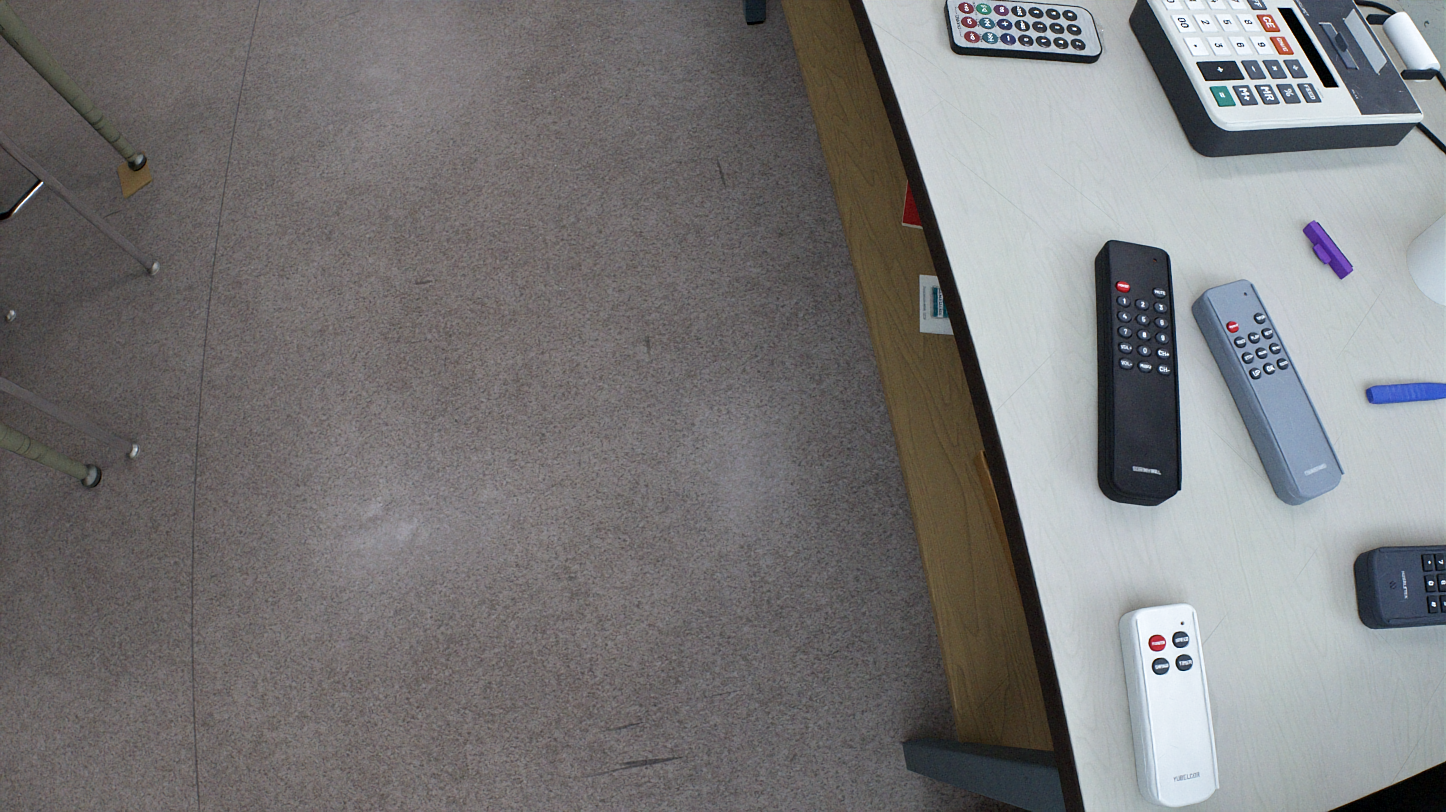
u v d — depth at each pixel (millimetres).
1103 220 549
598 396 1331
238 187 1508
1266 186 559
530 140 1513
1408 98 540
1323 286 528
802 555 1235
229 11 1697
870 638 1189
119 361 1383
